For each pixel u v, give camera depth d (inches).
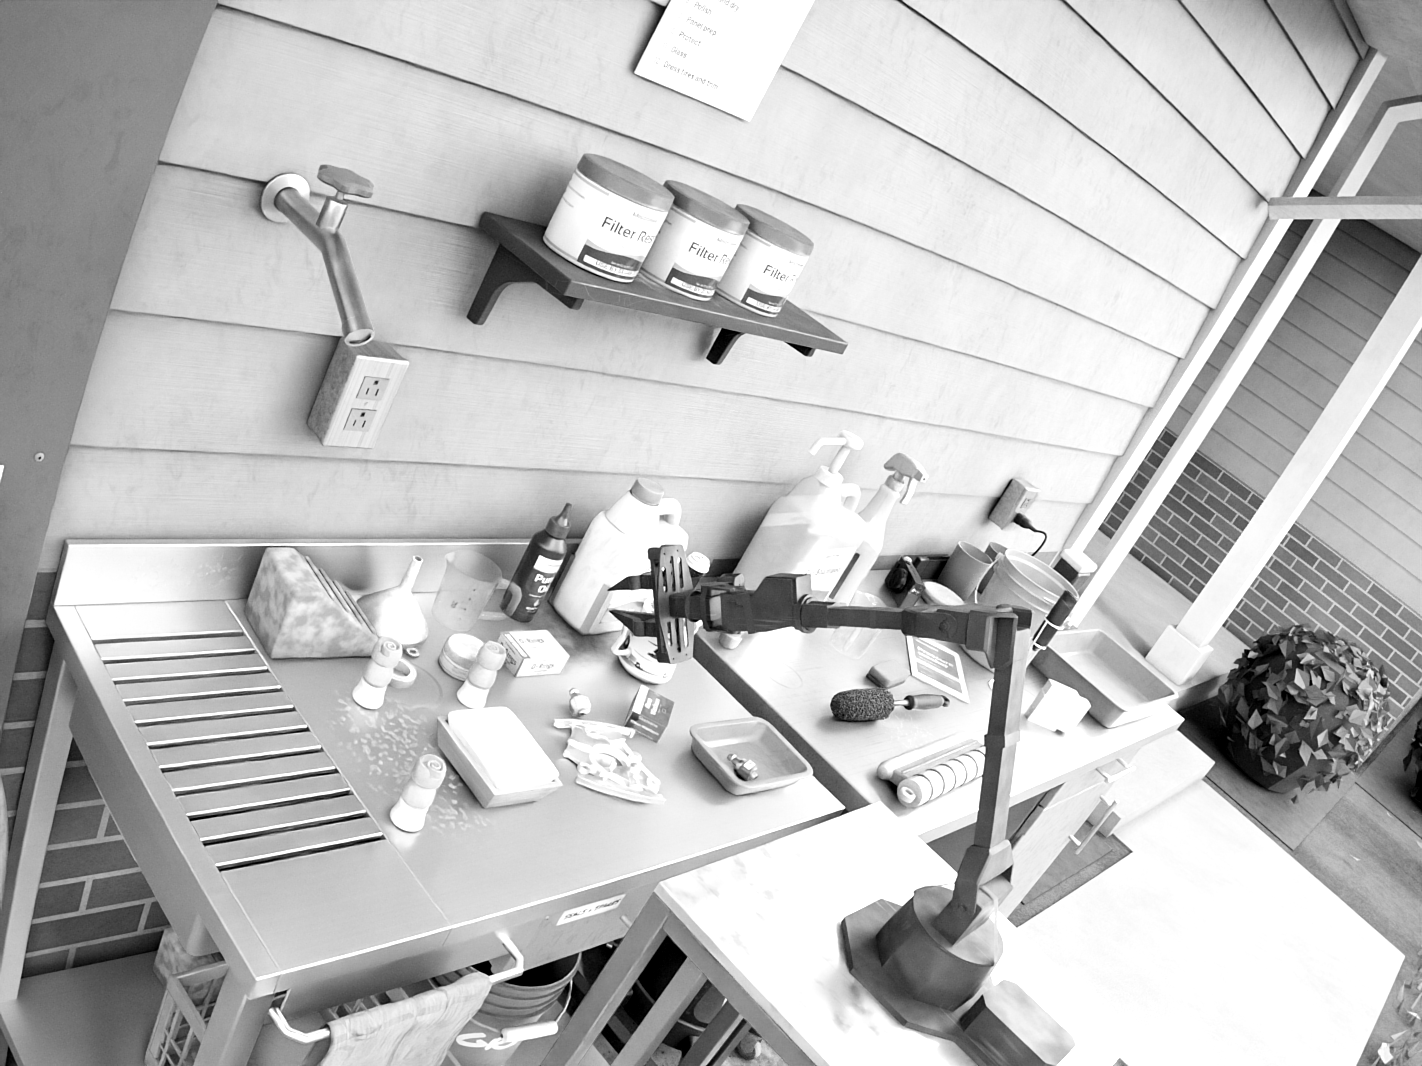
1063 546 127.86
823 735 70.74
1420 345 235.54
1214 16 81.98
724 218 53.18
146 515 48.87
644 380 66.13
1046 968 58.27
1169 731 103.45
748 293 58.14
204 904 39.20
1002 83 70.69
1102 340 103.25
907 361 83.20
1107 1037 55.28
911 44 62.96
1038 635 87.17
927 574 102.77
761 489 80.90
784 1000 47.49
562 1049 54.34
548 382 61.11
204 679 48.52
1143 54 78.67
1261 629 258.42
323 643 53.24
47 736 49.09
